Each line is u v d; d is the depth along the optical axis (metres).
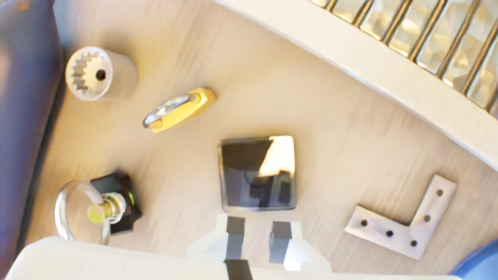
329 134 0.254
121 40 0.265
